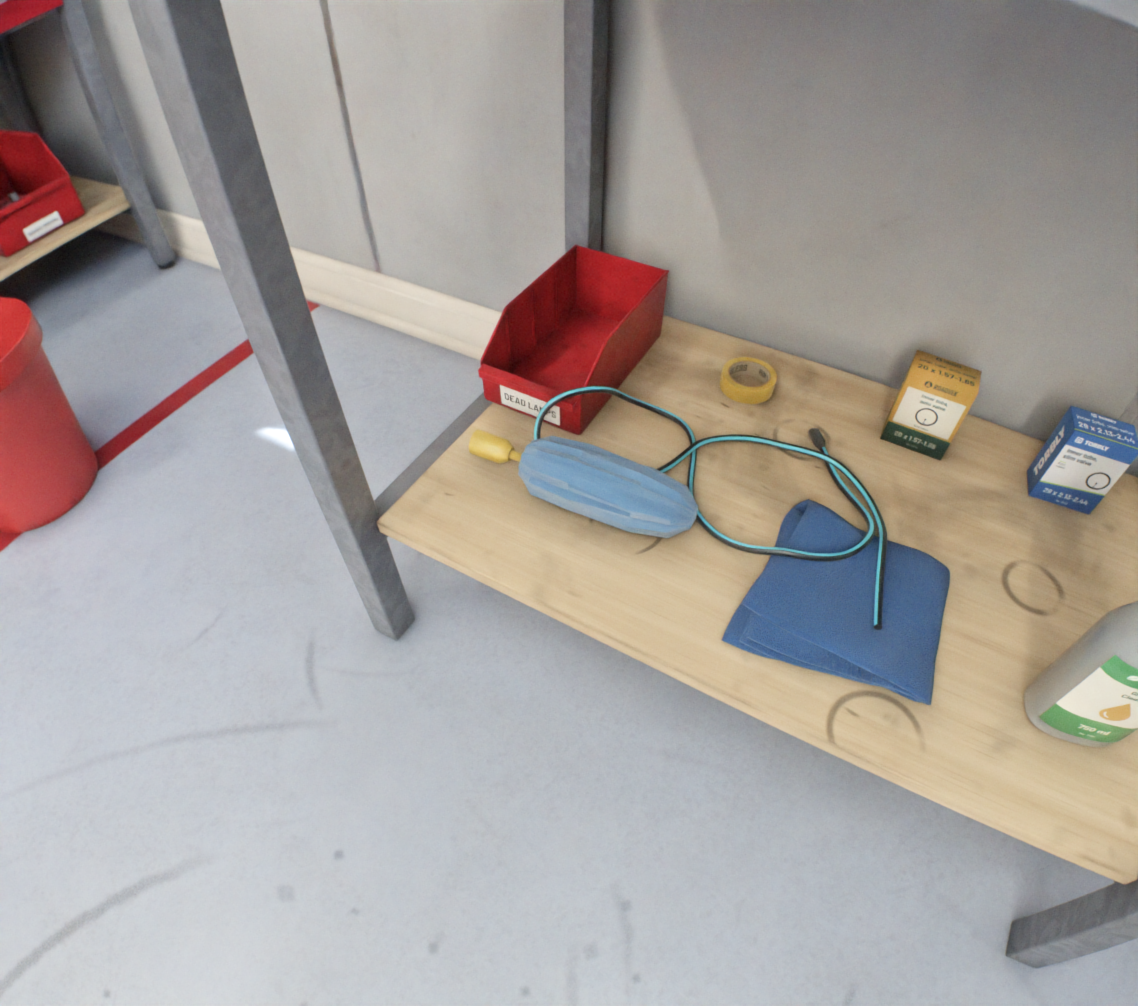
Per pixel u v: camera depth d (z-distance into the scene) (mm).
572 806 714
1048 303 704
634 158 846
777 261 846
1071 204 625
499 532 689
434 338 1265
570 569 658
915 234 734
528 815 707
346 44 930
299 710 783
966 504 716
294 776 730
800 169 752
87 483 1012
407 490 728
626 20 728
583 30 706
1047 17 525
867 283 804
